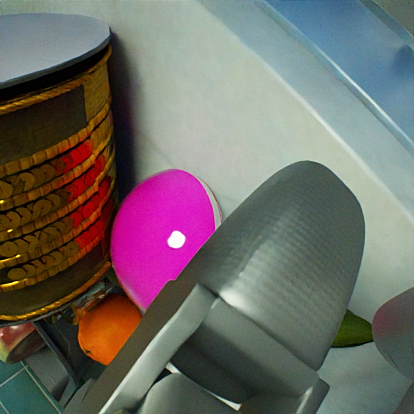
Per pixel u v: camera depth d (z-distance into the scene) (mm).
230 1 160
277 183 62
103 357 284
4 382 541
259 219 57
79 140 152
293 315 51
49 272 168
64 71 144
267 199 59
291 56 154
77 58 135
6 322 174
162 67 177
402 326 57
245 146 166
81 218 170
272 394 58
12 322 174
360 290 158
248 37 148
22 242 151
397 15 322
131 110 206
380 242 142
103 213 191
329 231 57
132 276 180
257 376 55
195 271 57
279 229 54
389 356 61
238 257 53
